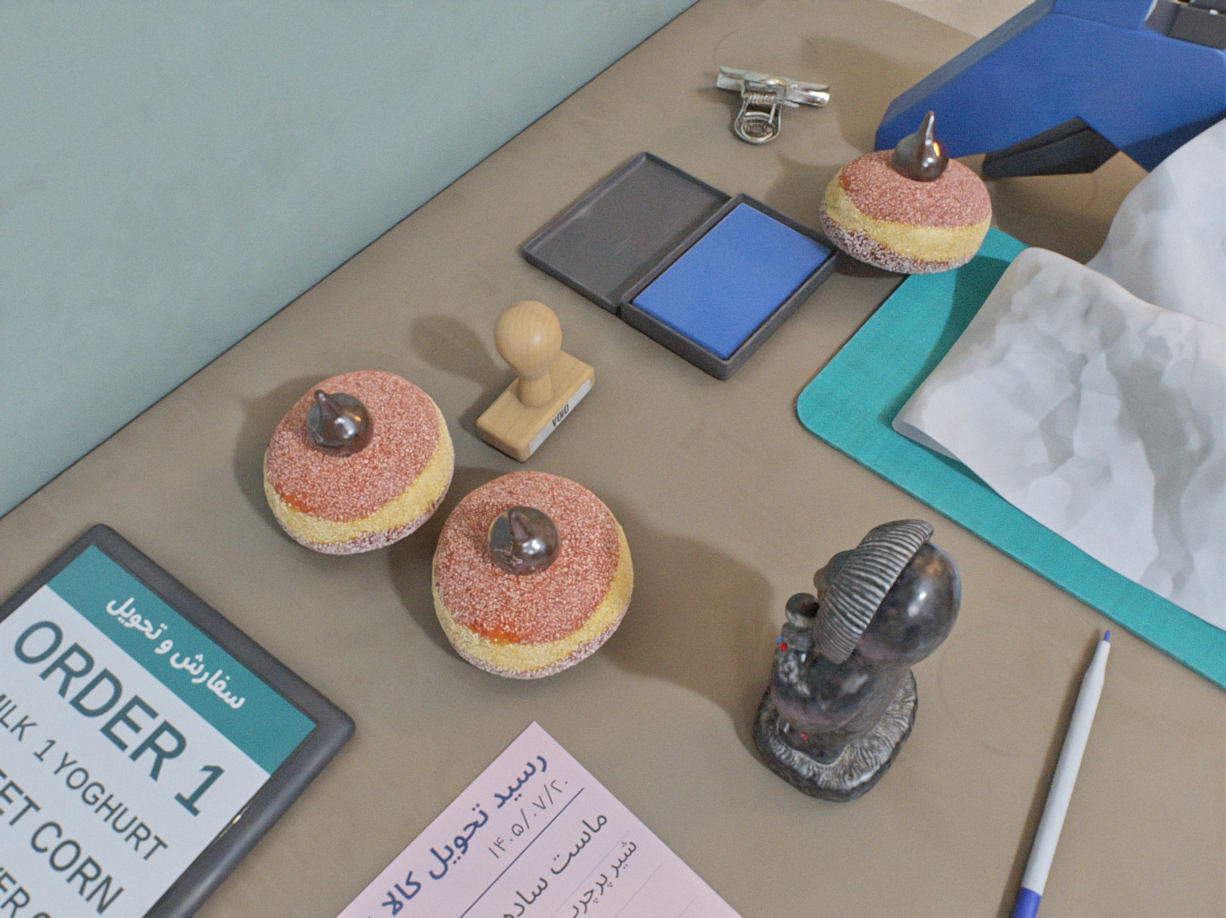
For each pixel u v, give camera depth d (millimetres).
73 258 465
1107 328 486
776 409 531
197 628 454
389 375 493
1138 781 422
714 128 656
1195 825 412
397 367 552
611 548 435
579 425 528
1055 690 444
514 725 440
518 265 592
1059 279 515
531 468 514
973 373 517
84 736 428
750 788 423
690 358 545
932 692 445
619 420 529
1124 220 530
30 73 407
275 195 536
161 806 411
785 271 566
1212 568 454
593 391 540
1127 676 447
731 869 406
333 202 571
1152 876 401
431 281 587
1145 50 516
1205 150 513
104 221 467
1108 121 553
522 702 446
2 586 483
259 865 410
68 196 447
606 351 555
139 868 398
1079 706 434
